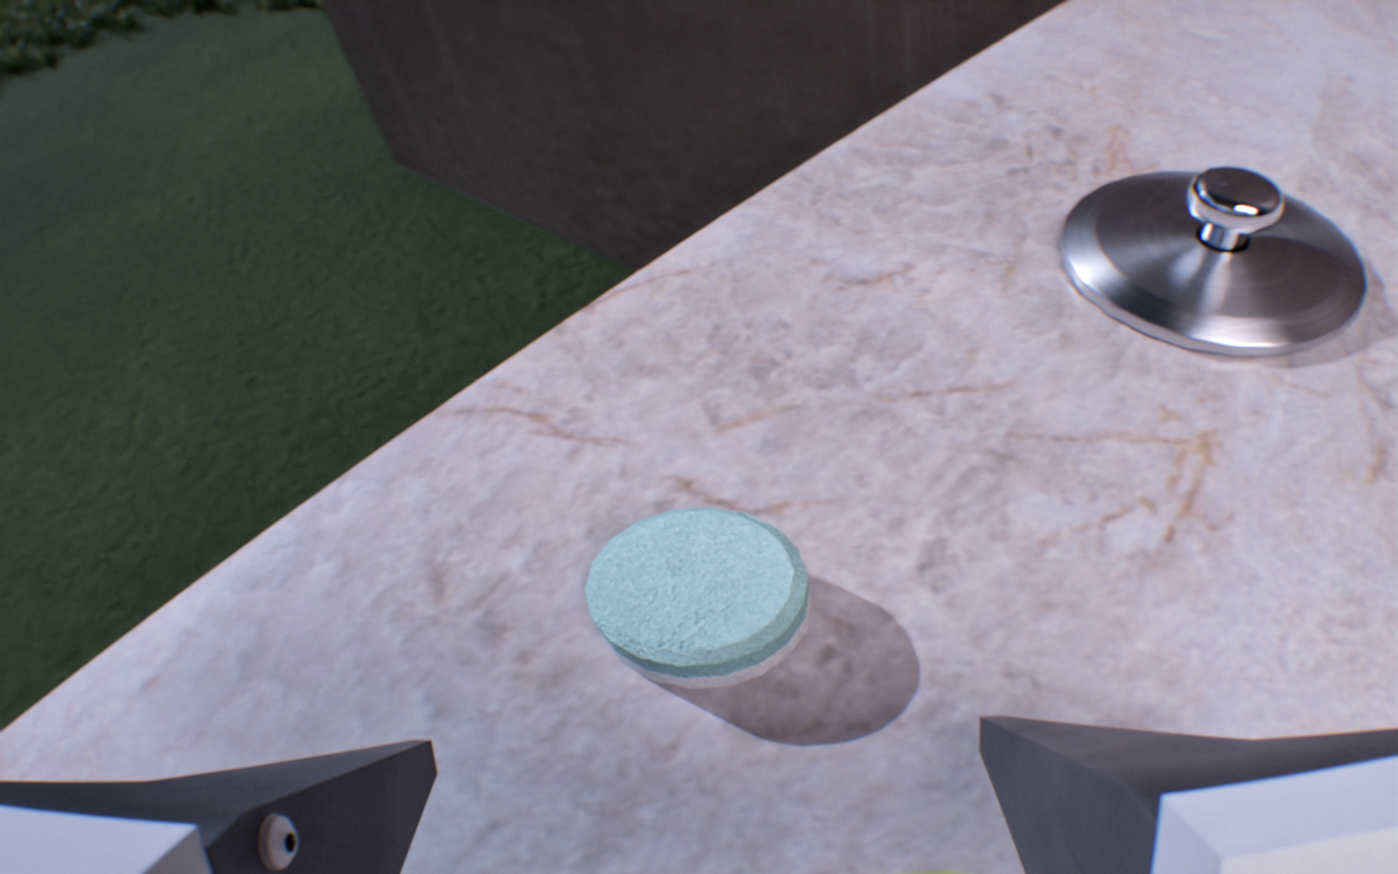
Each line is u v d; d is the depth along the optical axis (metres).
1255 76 0.265
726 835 0.147
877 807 0.147
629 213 1.183
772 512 0.186
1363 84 0.259
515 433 0.206
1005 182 0.241
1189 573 0.166
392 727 0.166
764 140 0.915
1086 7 0.299
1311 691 0.148
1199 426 0.186
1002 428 0.192
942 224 0.233
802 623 0.162
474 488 0.198
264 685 0.173
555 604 0.178
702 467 0.194
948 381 0.201
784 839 0.146
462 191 1.450
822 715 0.159
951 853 0.141
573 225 1.301
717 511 0.169
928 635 0.166
